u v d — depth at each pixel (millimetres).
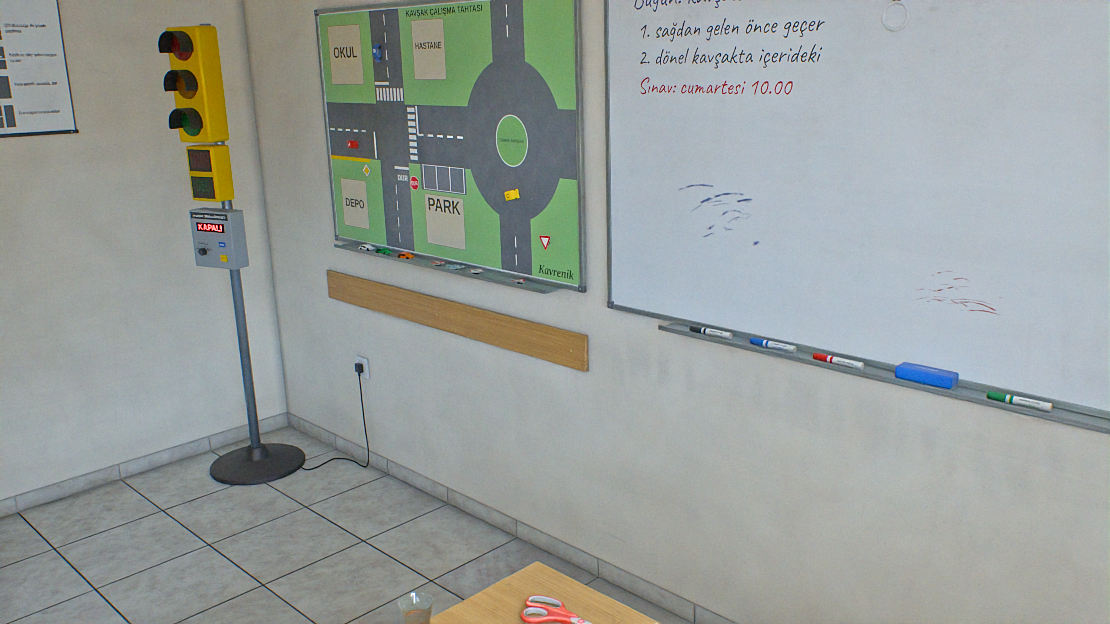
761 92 2334
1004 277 2012
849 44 2149
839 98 2193
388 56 3373
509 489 3422
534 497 3329
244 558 3348
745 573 2713
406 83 3332
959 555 2234
